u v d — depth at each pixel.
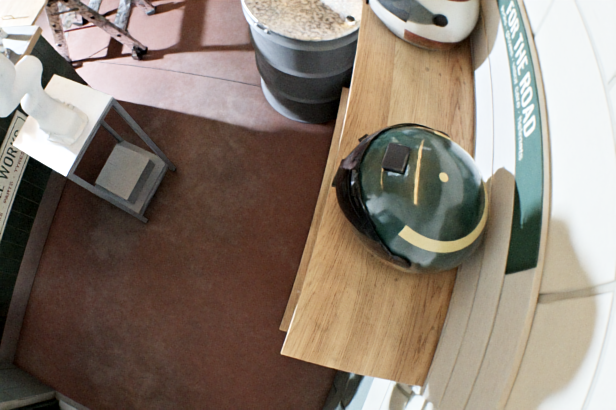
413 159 0.532
